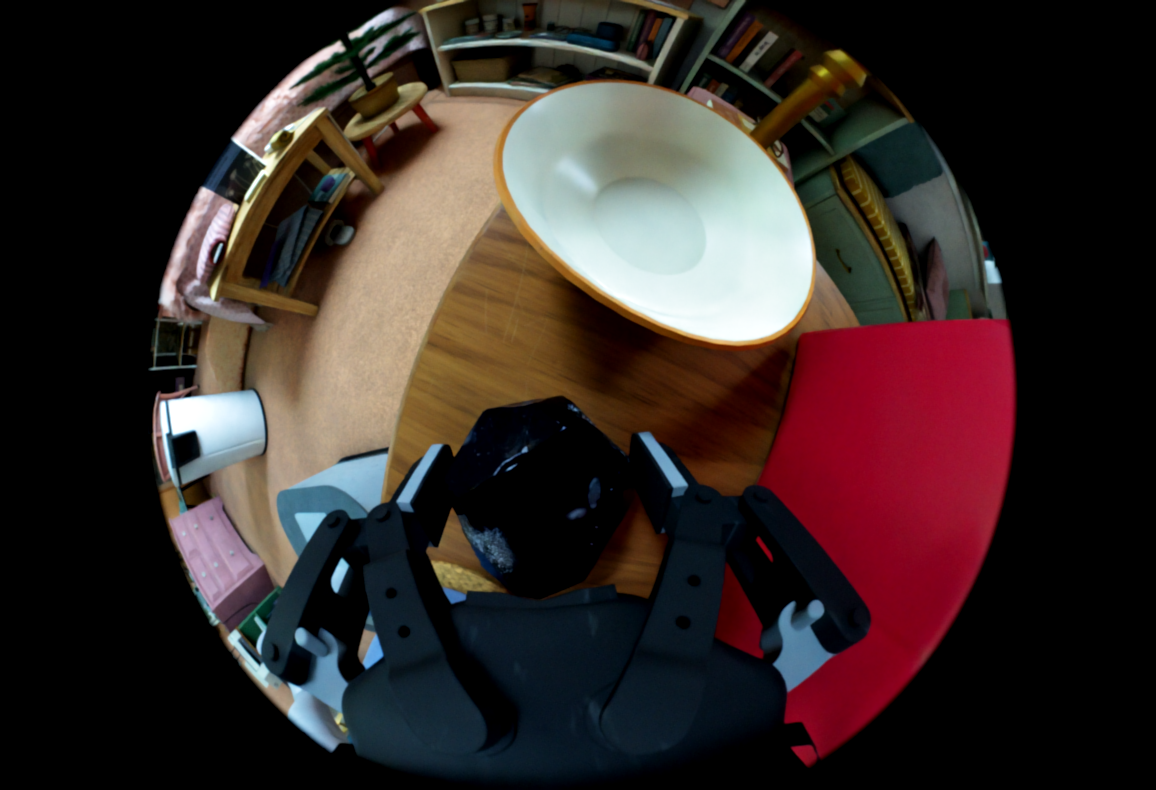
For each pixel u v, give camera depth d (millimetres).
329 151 282
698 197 104
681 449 126
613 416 119
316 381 525
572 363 115
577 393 116
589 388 117
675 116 70
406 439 107
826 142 206
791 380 134
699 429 126
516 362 112
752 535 57
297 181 243
